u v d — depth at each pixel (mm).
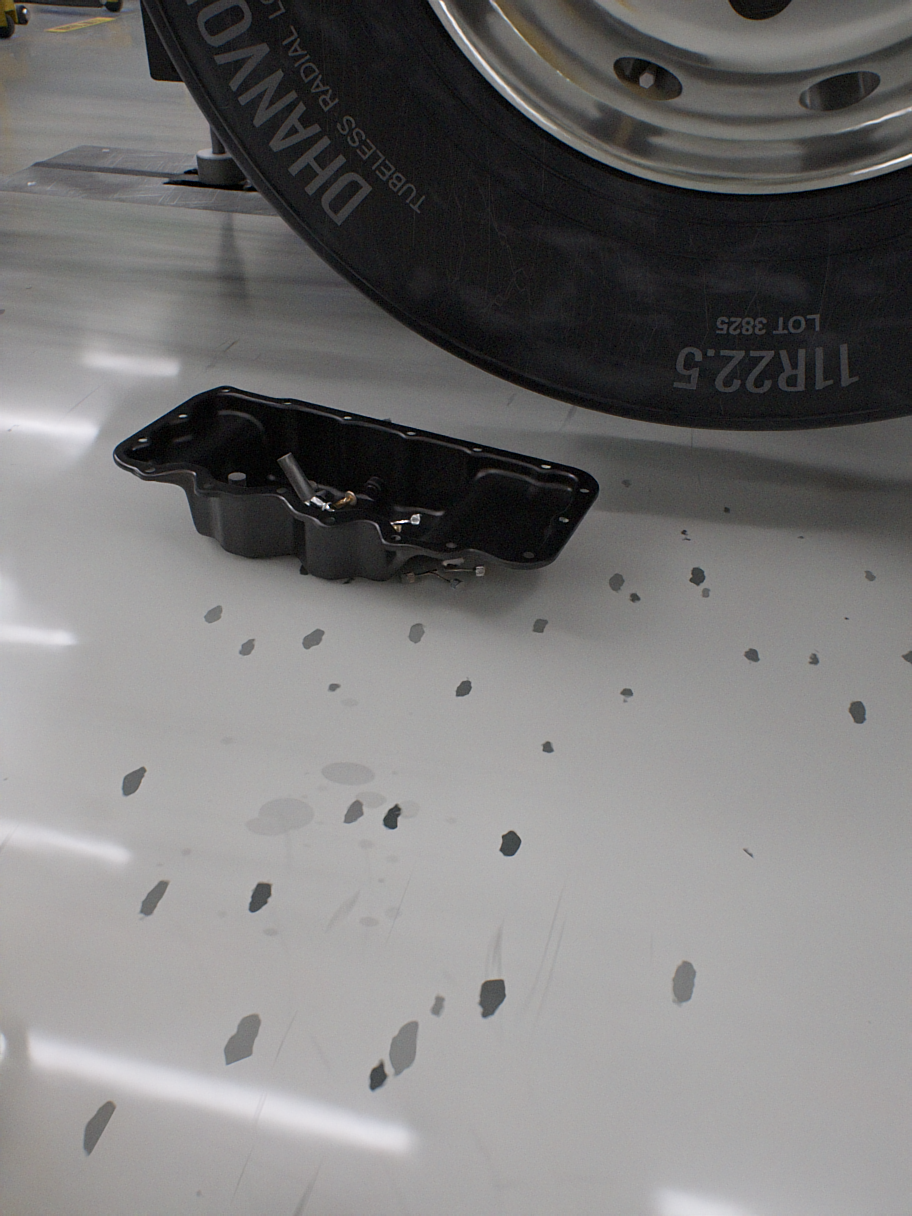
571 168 846
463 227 881
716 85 772
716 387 921
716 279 862
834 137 816
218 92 869
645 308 888
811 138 821
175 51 863
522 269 891
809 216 826
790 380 901
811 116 802
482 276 903
